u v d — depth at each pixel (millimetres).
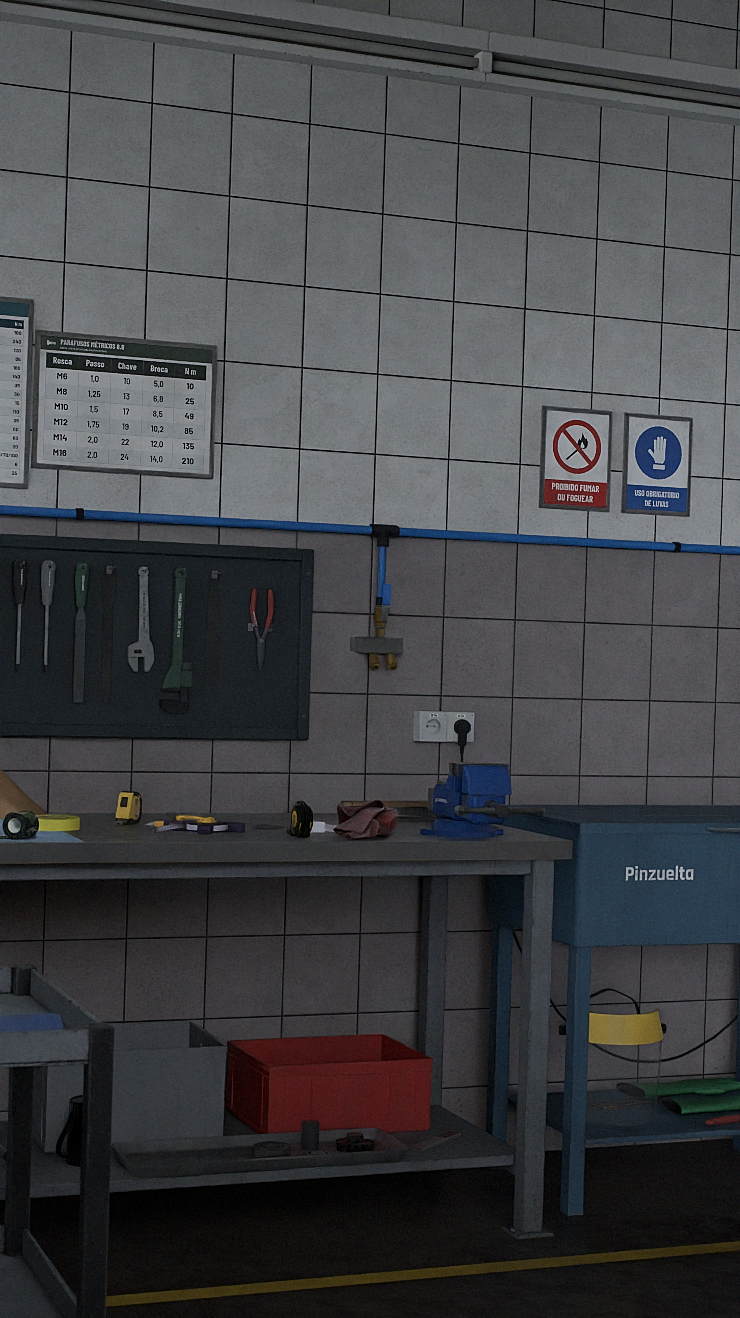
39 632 4663
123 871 4073
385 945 5004
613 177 5195
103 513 4689
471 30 4977
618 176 5200
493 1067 4970
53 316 4678
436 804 4490
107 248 4721
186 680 4764
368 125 4950
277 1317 3812
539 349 5128
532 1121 4398
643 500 5233
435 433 5029
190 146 4789
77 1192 4092
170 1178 4162
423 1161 4366
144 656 4735
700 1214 4619
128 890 4766
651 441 5238
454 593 5055
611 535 5211
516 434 5109
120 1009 4764
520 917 4825
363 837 4230
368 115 4950
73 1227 4359
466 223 5049
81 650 4678
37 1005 2537
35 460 4659
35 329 4663
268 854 4131
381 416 4976
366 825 4247
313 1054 4842
